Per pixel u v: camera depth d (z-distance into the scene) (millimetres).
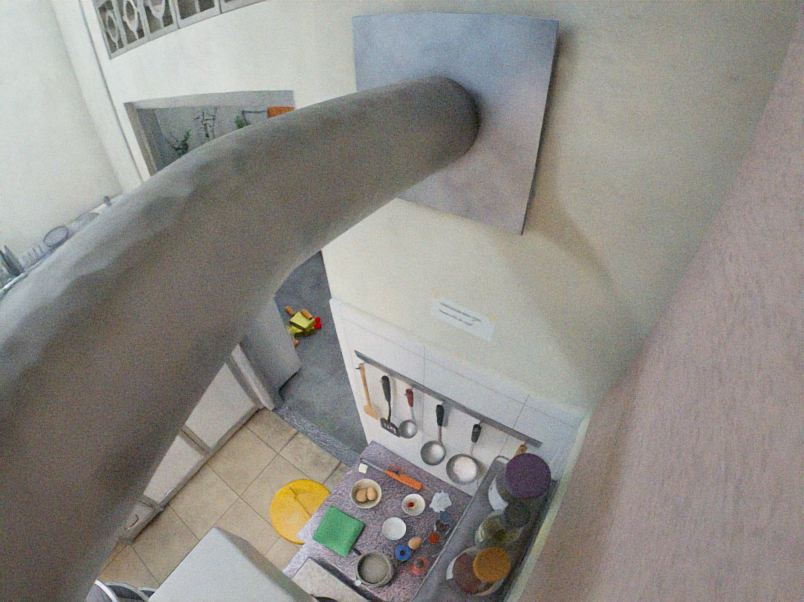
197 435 1907
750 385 164
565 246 460
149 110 978
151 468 134
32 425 82
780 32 175
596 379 575
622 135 329
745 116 240
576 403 642
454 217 533
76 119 1119
